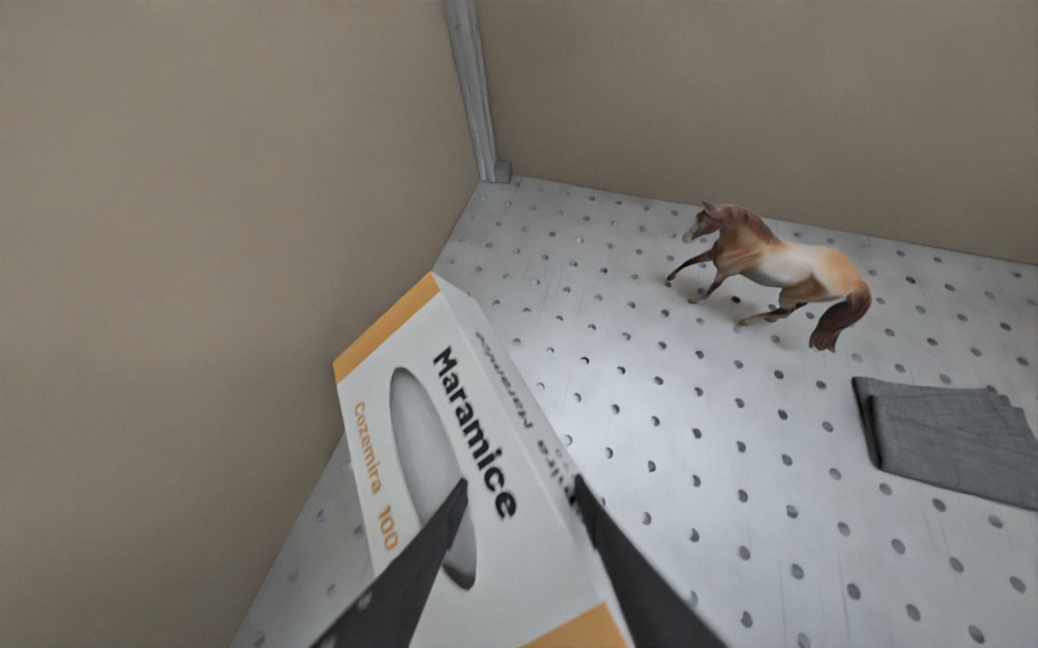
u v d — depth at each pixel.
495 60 0.348
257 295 0.192
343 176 0.233
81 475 0.136
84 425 0.133
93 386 0.133
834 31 0.251
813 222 0.416
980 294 0.363
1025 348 0.330
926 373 0.322
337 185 0.229
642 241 0.422
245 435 0.209
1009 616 0.233
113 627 0.163
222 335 0.178
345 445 0.310
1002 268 0.379
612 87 0.338
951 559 0.255
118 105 0.120
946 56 0.246
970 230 0.365
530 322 0.368
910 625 0.233
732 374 0.329
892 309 0.358
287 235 0.201
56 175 0.110
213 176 0.155
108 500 0.148
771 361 0.334
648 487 0.282
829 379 0.323
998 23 0.224
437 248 0.411
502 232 0.440
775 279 0.269
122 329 0.137
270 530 0.252
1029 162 0.291
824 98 0.293
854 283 0.247
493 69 0.358
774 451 0.292
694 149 0.374
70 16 0.105
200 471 0.186
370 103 0.240
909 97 0.274
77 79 0.110
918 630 0.231
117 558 0.157
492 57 0.346
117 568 0.158
